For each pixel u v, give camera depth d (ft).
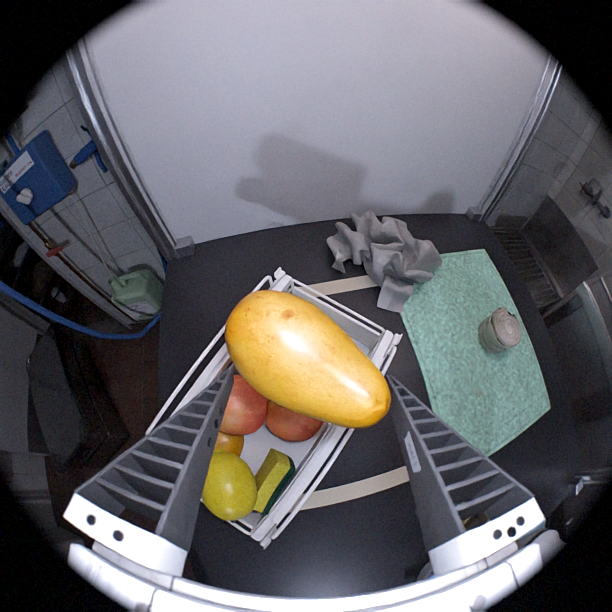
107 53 0.373
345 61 0.800
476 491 0.211
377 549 0.828
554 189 2.266
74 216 1.642
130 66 0.517
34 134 0.666
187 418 0.306
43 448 2.248
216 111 0.956
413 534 0.856
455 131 1.220
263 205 1.668
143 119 0.830
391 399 0.402
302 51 0.730
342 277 1.663
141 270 2.593
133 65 0.520
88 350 3.769
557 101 0.939
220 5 0.394
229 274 1.680
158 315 2.616
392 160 1.468
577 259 2.149
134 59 0.492
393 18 0.524
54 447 1.831
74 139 0.995
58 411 2.140
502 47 0.483
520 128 1.055
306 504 0.994
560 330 1.511
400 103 1.052
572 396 1.275
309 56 0.761
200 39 0.544
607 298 1.040
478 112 1.038
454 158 1.452
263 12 0.486
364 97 1.018
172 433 0.278
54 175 1.005
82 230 1.841
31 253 5.657
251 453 1.043
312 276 1.667
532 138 1.031
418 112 1.105
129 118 0.783
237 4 0.412
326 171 1.500
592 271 1.858
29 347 2.721
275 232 1.871
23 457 1.730
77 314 4.229
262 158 1.316
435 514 0.185
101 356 3.771
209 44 0.587
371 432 1.187
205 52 0.622
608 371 0.818
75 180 1.307
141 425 3.220
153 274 2.742
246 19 0.506
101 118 0.628
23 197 0.870
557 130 1.329
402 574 0.705
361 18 0.546
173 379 1.315
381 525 0.910
